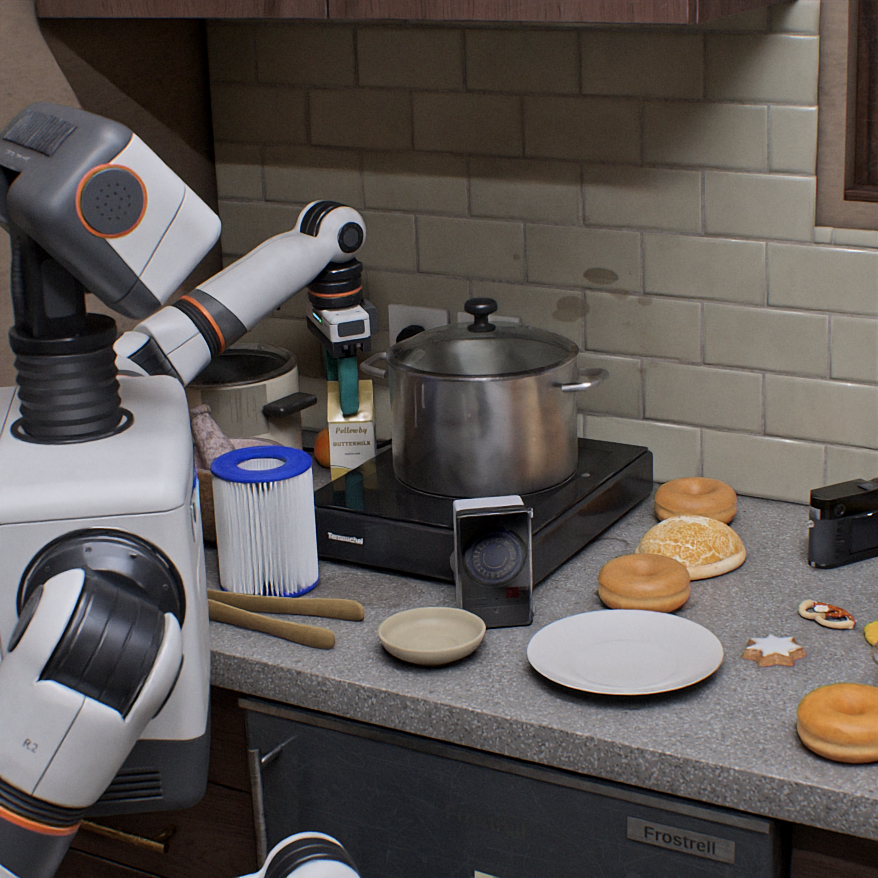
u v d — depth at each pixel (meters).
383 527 1.906
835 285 1.964
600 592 1.805
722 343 2.054
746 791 1.492
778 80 1.926
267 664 1.723
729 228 2.007
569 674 1.648
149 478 1.246
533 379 1.908
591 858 1.595
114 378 1.343
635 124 2.027
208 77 2.319
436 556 1.876
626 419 2.149
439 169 2.175
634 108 2.022
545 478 1.952
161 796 1.312
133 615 1.158
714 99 1.971
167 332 1.932
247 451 1.893
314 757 1.728
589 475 2.000
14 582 1.243
